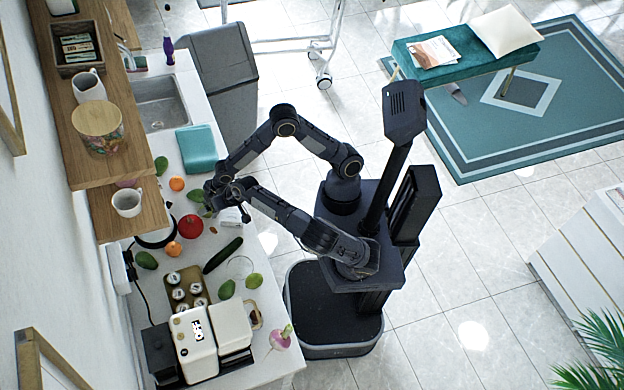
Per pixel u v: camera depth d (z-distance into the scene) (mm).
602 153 3676
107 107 1286
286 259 3016
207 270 1936
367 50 4012
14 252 690
